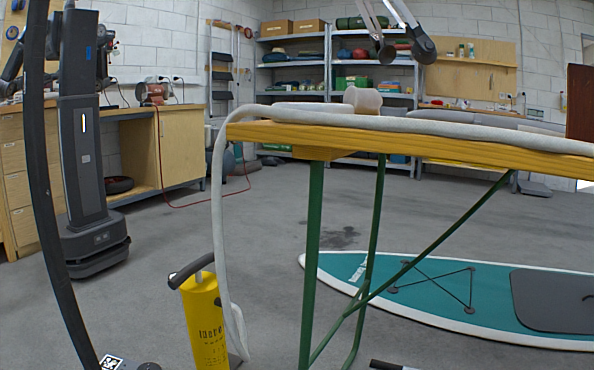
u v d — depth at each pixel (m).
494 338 0.960
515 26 2.986
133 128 2.558
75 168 1.302
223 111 3.974
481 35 3.255
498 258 1.620
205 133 3.202
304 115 0.440
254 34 4.234
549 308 1.027
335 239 1.992
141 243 1.859
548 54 2.843
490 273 1.423
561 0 2.517
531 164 0.301
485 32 3.218
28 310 1.040
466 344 0.983
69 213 1.334
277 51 4.273
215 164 0.548
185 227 2.147
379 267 1.578
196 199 2.785
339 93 3.851
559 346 0.806
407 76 3.872
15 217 1.413
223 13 3.651
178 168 2.700
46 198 0.517
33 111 0.464
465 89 3.519
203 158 2.959
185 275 0.741
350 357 0.970
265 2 4.356
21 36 1.042
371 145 0.397
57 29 1.160
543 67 2.926
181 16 3.094
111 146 2.661
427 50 0.397
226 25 3.714
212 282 0.807
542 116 3.011
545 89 2.979
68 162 1.268
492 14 3.102
